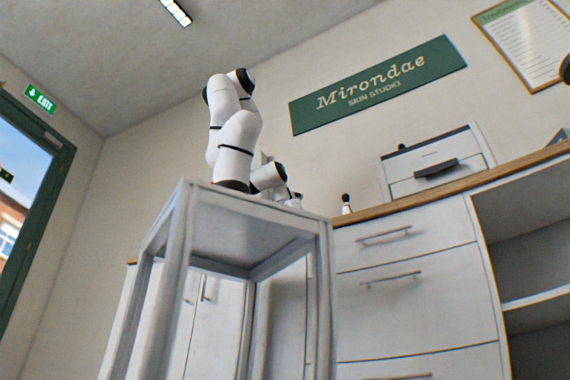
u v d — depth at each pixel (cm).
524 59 83.8
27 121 302.7
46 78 317.9
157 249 95.1
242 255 92.9
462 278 54.3
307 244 73.2
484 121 93.6
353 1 181.9
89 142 343.4
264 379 79.2
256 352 86.7
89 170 330.6
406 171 82.9
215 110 114.8
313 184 151.3
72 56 290.2
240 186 91.5
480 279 50.4
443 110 112.4
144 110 313.0
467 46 112.8
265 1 205.5
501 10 100.0
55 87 323.4
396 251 72.9
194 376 95.6
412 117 124.7
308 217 71.6
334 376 49.0
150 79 284.8
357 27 181.8
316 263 66.7
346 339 69.8
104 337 188.9
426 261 64.5
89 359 184.7
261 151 181.7
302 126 175.8
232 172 95.2
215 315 105.9
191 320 111.5
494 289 46.2
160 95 294.4
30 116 304.9
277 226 71.0
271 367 80.2
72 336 208.2
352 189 132.8
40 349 220.9
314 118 172.0
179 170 239.0
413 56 137.1
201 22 232.7
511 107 84.6
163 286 59.9
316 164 156.4
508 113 85.1
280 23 212.9
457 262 57.4
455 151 71.9
